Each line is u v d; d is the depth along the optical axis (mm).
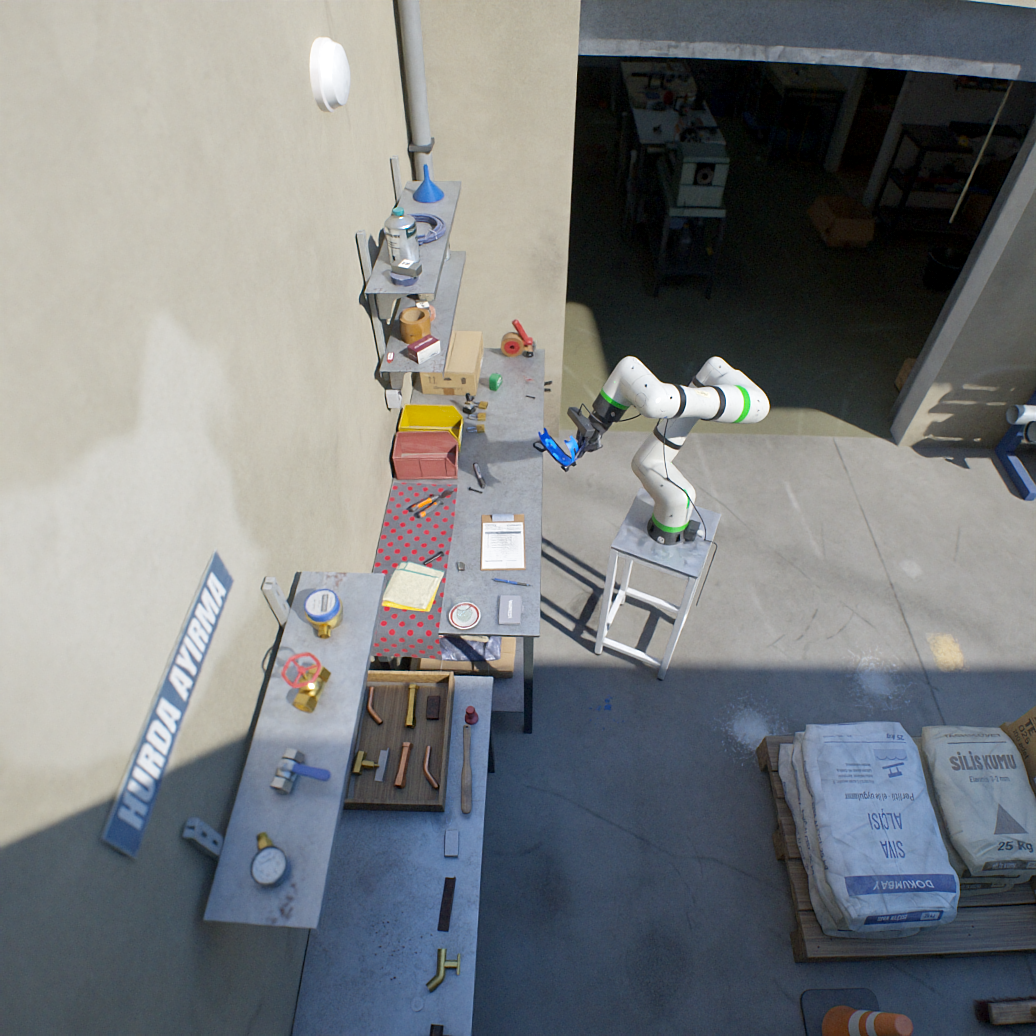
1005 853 2072
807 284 5288
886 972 2225
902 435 3975
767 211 6178
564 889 2420
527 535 2444
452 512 2514
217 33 1093
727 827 2567
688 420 2334
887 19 2496
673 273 4962
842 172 6869
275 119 1369
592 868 2469
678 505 2313
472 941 1673
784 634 3148
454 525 2474
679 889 2420
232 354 1230
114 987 862
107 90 817
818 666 3035
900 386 4362
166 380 1007
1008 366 3549
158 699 982
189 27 1001
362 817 1877
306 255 1601
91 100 787
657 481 2362
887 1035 1791
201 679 1137
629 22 2553
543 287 3291
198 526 1121
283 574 1516
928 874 1990
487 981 2221
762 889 2417
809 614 3222
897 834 2072
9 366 686
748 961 2260
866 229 5568
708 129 5279
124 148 865
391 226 2032
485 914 2362
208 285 1126
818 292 5209
